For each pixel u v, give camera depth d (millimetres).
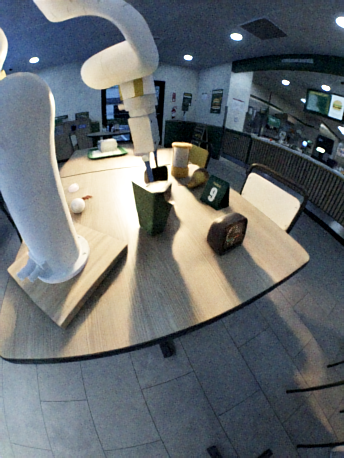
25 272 207
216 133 3842
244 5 552
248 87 2933
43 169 159
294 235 1706
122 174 688
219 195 481
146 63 164
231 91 2935
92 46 1744
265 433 342
